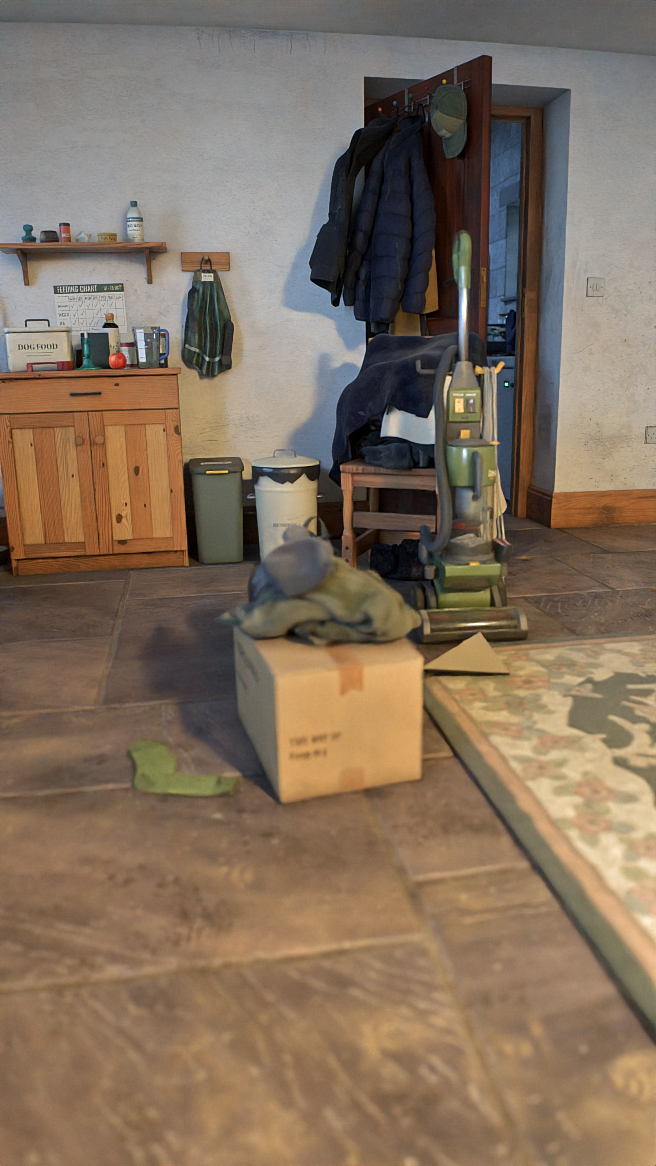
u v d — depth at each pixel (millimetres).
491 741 1838
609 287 3928
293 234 3614
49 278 3482
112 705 2094
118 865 1417
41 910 1298
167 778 1695
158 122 3401
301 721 1584
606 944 1185
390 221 3280
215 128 3446
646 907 1264
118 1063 1004
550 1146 884
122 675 2296
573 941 1213
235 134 3466
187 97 3395
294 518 3305
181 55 3349
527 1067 991
